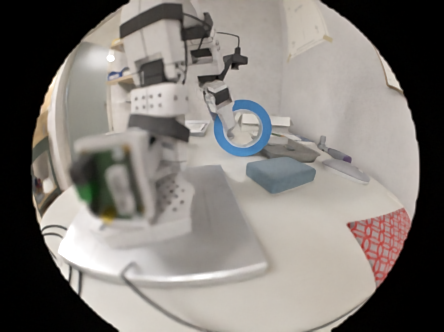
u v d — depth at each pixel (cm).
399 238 6.9
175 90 11.6
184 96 13.1
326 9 19.1
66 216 11.3
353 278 6.8
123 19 6.4
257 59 78.9
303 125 64.5
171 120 11.9
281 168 20.8
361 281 6.0
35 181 79.2
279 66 80.4
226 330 5.2
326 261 9.2
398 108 14.3
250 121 59.8
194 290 7.8
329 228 12.7
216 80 23.5
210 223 12.1
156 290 7.4
